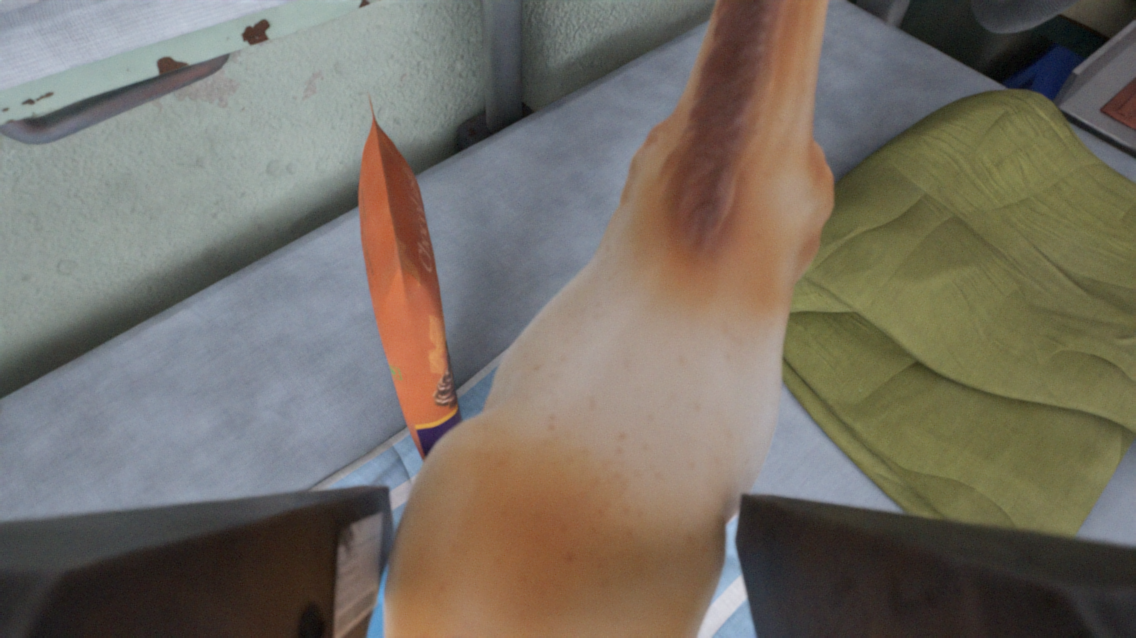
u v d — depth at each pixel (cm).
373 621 27.0
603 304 13.6
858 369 45.1
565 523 11.2
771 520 11.4
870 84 62.9
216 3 25.6
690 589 11.4
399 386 31.4
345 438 42.3
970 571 5.8
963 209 50.2
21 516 39.0
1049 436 42.7
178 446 41.6
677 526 11.5
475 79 61.8
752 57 12.8
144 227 49.8
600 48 70.1
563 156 56.4
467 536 11.4
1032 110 52.7
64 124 28.8
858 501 41.2
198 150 49.0
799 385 45.1
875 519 9.0
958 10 127.0
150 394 43.4
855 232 45.6
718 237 13.2
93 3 24.0
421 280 26.5
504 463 11.6
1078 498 40.2
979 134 51.8
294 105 51.8
